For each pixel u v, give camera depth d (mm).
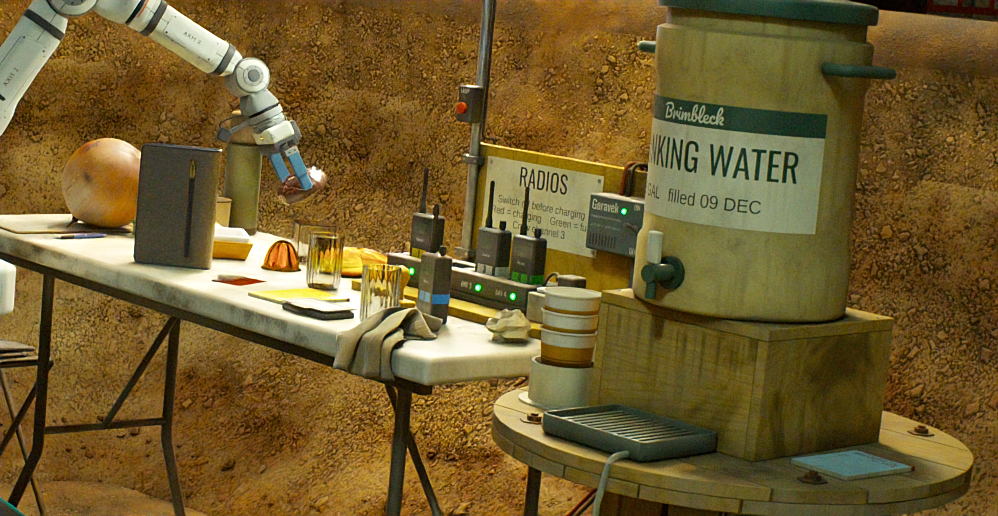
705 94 2846
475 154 3926
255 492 4883
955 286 3800
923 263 3871
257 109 3864
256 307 3555
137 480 5114
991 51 3747
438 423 4610
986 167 3771
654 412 2952
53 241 4138
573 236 3740
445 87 4948
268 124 3870
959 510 3605
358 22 5232
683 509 2869
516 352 3315
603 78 4540
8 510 3845
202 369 5272
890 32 3939
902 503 2710
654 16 4432
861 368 2929
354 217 5168
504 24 4805
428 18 5018
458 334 3432
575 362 3085
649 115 4425
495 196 3903
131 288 3843
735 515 2841
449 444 4549
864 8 2826
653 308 2956
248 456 4991
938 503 2756
